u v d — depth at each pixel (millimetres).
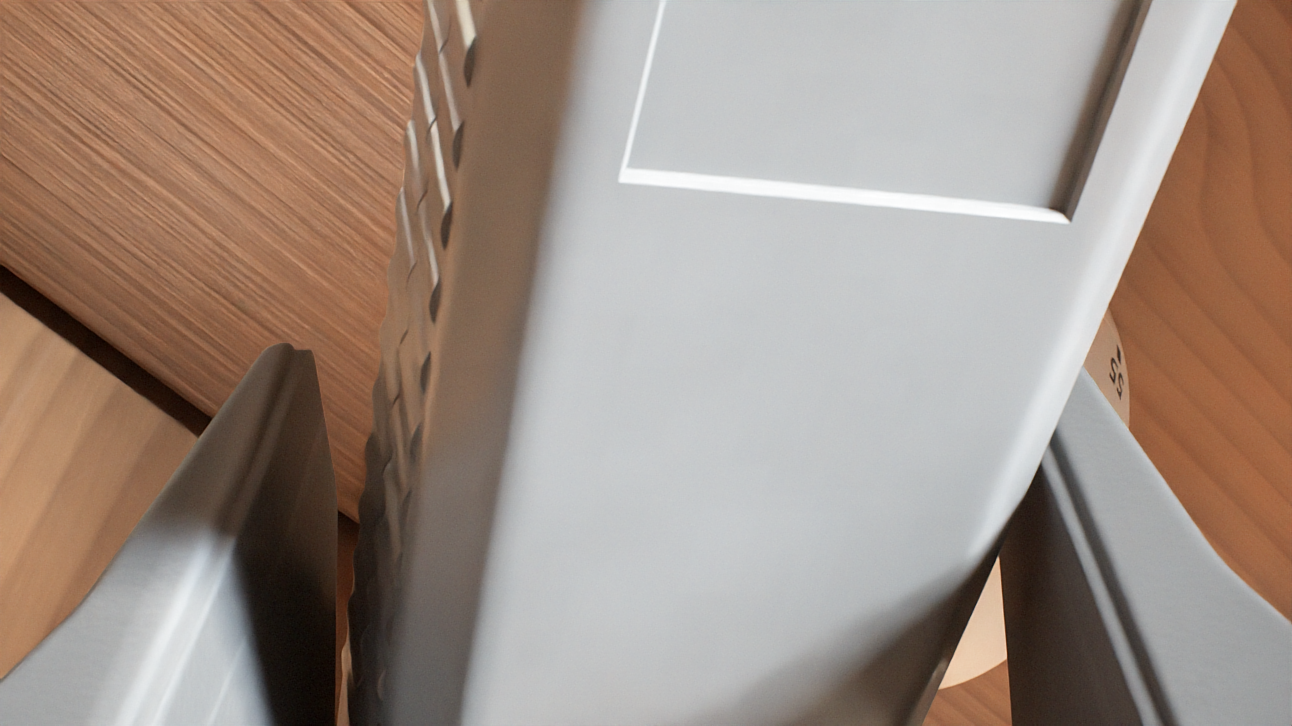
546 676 101
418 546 98
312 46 319
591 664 101
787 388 92
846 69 84
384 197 337
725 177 86
